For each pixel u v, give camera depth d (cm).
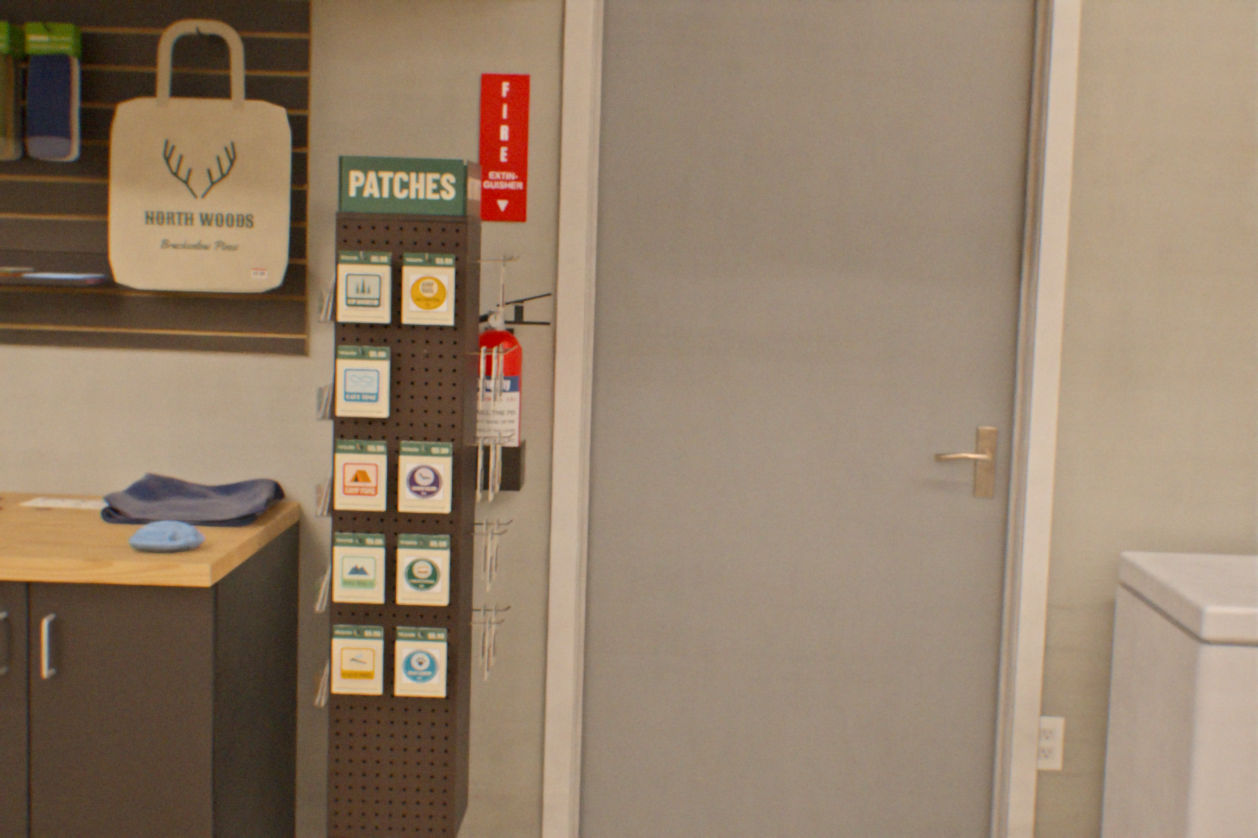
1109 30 351.2
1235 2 350.2
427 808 323.7
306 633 366.7
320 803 370.4
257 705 330.2
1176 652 313.7
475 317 330.7
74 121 345.8
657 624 373.1
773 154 362.5
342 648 315.5
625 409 368.5
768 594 372.0
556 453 360.6
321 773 369.7
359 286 308.7
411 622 320.2
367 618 320.2
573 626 364.3
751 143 362.4
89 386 362.1
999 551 370.2
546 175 356.0
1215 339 357.1
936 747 374.8
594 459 369.7
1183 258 355.5
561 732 366.7
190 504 343.0
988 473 368.1
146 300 358.2
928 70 360.2
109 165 355.5
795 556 371.1
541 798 369.4
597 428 369.0
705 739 375.5
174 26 340.5
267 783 341.2
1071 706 365.4
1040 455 359.0
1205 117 352.6
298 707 368.3
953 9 358.9
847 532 370.4
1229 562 344.5
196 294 359.1
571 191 355.1
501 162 355.5
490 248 357.8
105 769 298.7
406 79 354.6
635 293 366.0
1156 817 322.5
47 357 361.6
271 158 342.6
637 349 367.2
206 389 361.7
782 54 360.4
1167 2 350.4
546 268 358.0
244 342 358.7
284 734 355.5
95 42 353.0
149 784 298.9
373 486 312.4
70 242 357.2
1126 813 342.8
